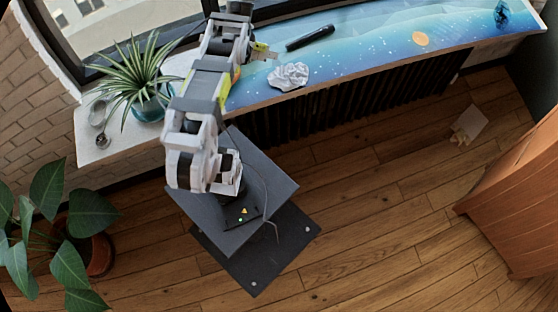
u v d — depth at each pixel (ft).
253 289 5.249
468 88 6.549
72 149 4.166
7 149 3.387
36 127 3.394
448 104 6.409
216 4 3.355
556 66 4.924
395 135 6.180
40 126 3.421
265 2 3.663
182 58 3.652
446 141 6.138
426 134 6.186
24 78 2.634
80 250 4.744
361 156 6.045
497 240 4.955
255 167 3.253
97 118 3.415
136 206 5.746
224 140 3.348
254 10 3.637
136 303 5.161
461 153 6.054
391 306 5.155
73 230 3.762
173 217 5.687
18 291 4.994
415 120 6.284
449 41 3.744
